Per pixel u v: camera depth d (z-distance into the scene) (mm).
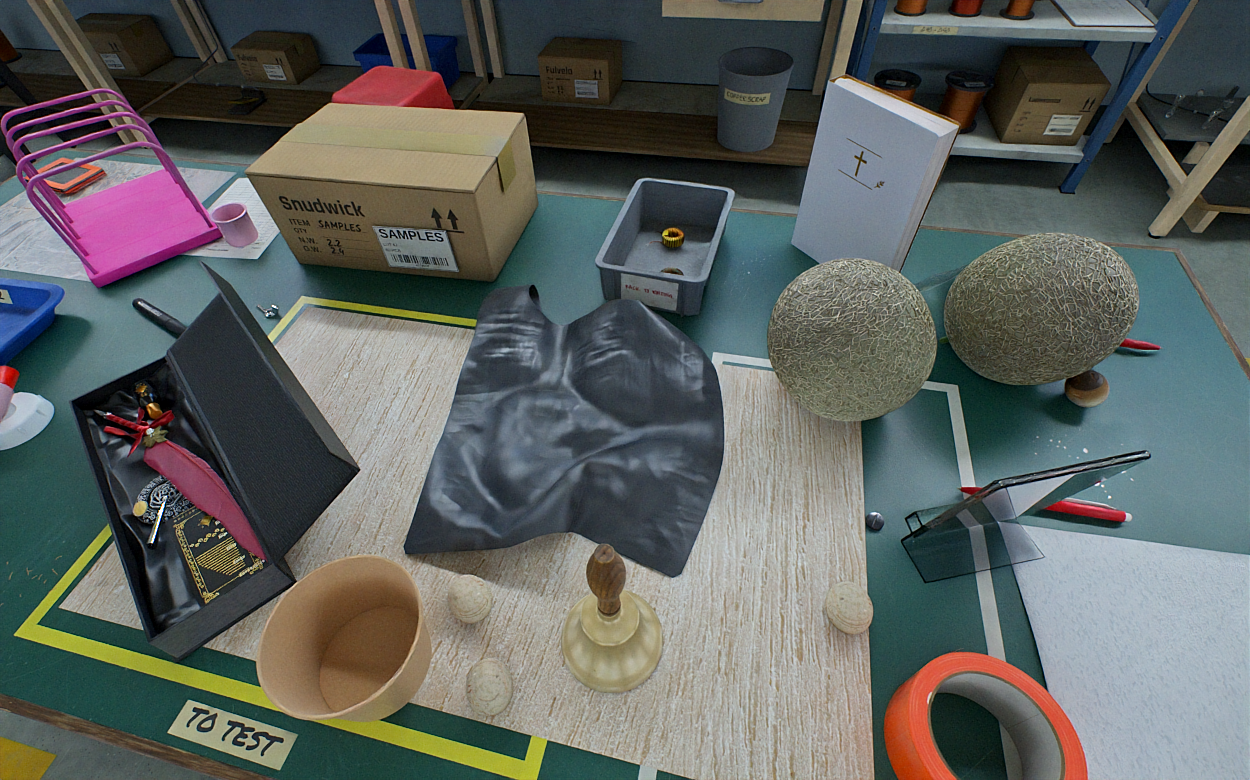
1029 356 555
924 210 646
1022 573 501
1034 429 595
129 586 488
